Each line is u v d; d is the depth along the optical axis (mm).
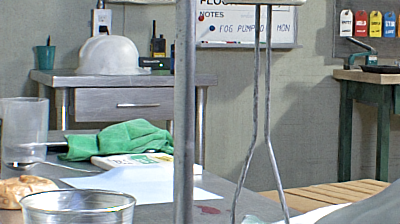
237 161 4022
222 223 1009
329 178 4238
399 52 4328
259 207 1104
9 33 3528
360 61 4257
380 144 3881
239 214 1060
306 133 4163
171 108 3403
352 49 4212
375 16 4222
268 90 476
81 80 3220
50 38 3604
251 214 1062
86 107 3257
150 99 3363
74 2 3635
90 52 3331
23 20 3548
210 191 1198
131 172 1267
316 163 4200
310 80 4149
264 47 3913
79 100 3243
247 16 3969
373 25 4220
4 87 3538
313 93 4161
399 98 3885
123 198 650
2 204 1031
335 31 4164
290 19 4063
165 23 3817
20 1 3536
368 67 3947
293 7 4064
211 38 3903
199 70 3904
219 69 3945
